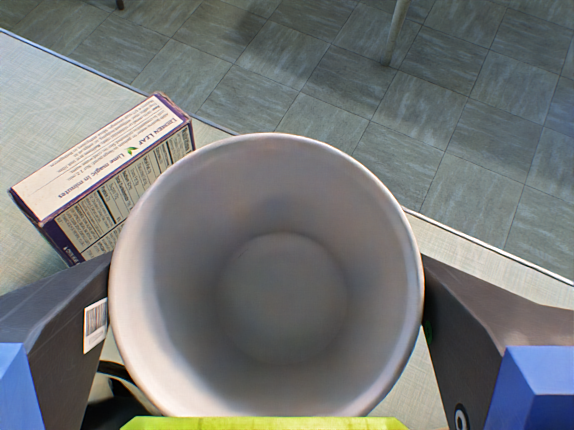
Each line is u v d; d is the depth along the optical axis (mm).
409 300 132
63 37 1628
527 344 95
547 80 1614
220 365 186
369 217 158
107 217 254
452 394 116
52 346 101
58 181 233
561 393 81
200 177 152
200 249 195
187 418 61
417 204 1375
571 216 1375
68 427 109
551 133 1511
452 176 1424
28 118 340
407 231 132
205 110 1506
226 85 1556
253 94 1542
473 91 1580
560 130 1517
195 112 1501
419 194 1391
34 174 235
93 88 354
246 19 1699
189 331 184
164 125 252
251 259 226
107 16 1682
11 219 303
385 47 1659
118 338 130
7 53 367
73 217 235
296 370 200
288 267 225
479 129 1508
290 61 1614
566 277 1287
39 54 368
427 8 1758
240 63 1602
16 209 306
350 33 1685
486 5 1776
